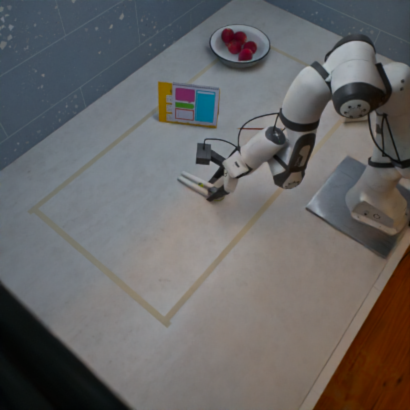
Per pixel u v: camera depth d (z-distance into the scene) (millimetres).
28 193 1518
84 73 1644
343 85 979
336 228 1470
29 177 1556
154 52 1926
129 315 1286
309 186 1570
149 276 1357
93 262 1378
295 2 2110
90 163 1600
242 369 1210
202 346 1242
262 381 1194
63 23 1437
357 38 1021
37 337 246
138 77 1869
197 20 2061
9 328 249
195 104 1642
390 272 1392
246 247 1424
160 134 1690
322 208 1501
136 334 1255
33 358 248
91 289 1328
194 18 2032
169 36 1951
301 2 2089
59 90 1588
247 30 1982
